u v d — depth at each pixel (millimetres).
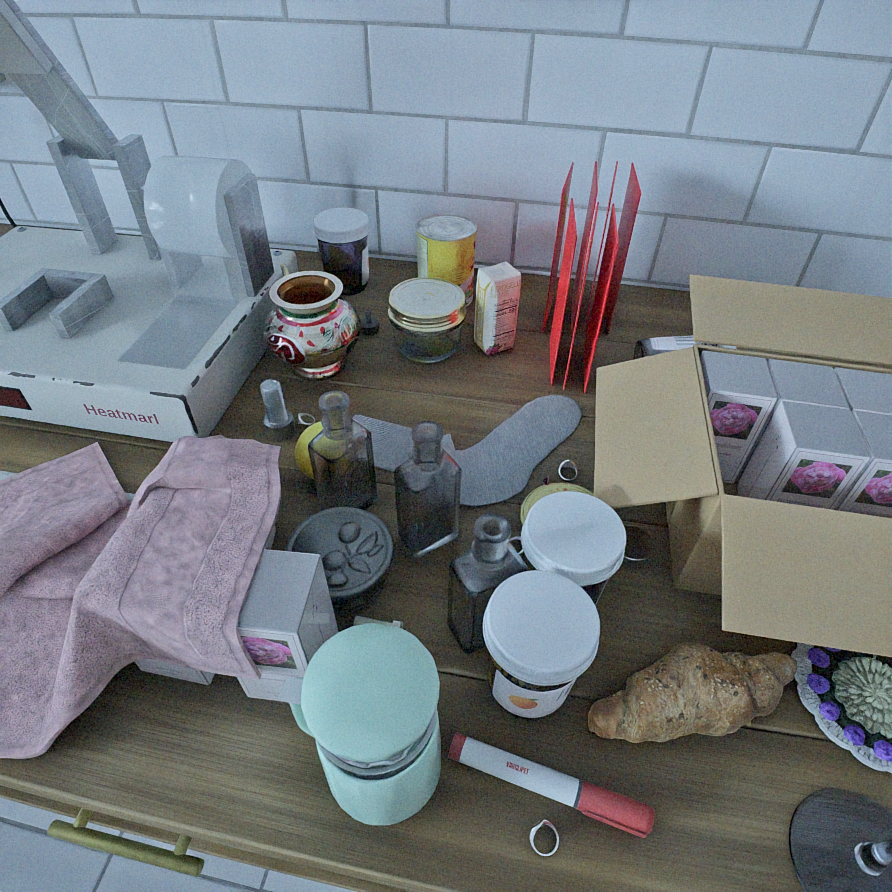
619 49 678
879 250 774
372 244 911
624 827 371
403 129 785
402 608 494
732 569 399
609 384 565
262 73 768
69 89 598
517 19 676
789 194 749
